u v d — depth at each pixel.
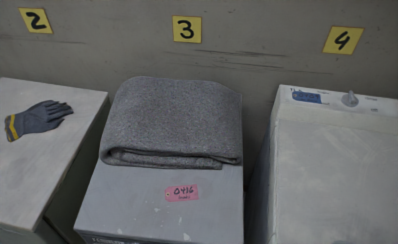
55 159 0.900
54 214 0.861
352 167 0.829
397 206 0.748
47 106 1.055
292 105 0.942
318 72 1.013
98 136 1.077
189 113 0.894
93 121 1.015
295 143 0.890
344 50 0.928
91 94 1.092
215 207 0.784
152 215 0.772
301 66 1.005
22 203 0.804
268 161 1.001
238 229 0.743
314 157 0.854
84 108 1.044
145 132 0.832
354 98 0.913
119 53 1.084
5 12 1.018
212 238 0.729
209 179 0.841
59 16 0.998
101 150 0.831
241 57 1.016
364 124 0.924
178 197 0.804
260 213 1.000
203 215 0.770
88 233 0.763
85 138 0.977
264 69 1.039
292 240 0.698
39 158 0.904
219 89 0.968
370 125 0.921
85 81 1.225
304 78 1.042
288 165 0.838
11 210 0.790
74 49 1.101
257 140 1.350
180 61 1.070
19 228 0.773
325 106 0.931
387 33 0.867
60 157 0.905
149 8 0.926
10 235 0.886
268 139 1.082
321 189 0.785
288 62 1.001
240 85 1.114
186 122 0.871
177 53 1.044
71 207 0.956
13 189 0.833
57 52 1.125
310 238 0.700
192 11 0.912
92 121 1.008
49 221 0.852
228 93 0.982
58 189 0.863
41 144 0.940
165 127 0.861
